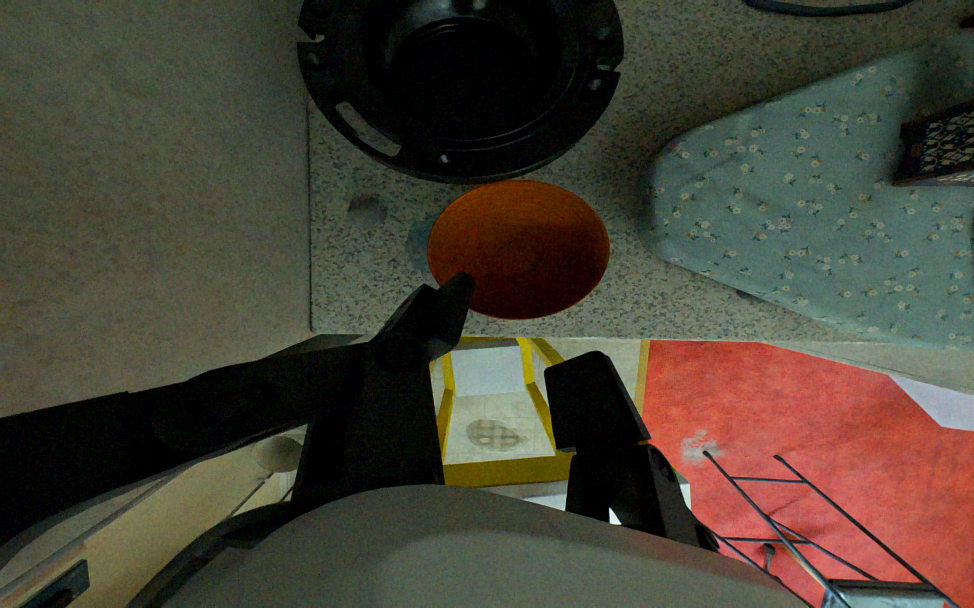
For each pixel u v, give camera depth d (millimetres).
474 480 272
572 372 103
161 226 110
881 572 1291
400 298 212
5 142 73
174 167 114
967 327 170
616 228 210
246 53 146
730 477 1084
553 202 169
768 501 1239
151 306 108
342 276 209
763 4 193
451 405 895
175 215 115
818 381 1188
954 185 156
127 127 98
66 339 86
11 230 75
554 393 101
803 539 1098
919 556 1288
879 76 154
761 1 192
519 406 1164
